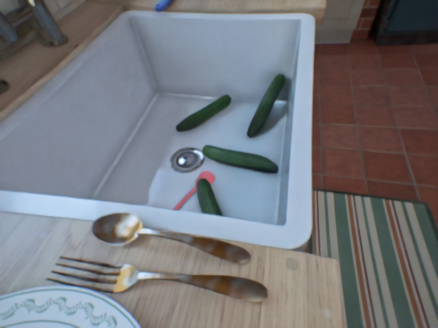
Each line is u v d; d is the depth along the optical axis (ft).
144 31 2.497
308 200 1.102
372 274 3.730
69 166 1.879
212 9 2.341
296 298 0.848
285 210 1.184
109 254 0.979
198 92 2.854
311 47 1.884
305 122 1.407
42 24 1.919
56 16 2.297
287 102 2.713
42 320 0.807
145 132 2.573
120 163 2.333
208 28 2.356
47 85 1.766
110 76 2.205
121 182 2.197
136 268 0.939
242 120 2.599
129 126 2.507
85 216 1.126
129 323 0.772
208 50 2.495
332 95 6.276
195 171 2.219
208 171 2.190
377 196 4.476
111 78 2.218
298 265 0.908
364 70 6.792
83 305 0.814
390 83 6.377
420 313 3.455
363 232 4.098
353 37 7.750
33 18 1.890
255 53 2.430
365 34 7.654
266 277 0.890
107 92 2.182
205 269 0.918
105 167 2.233
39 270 0.967
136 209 1.129
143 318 0.844
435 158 4.927
